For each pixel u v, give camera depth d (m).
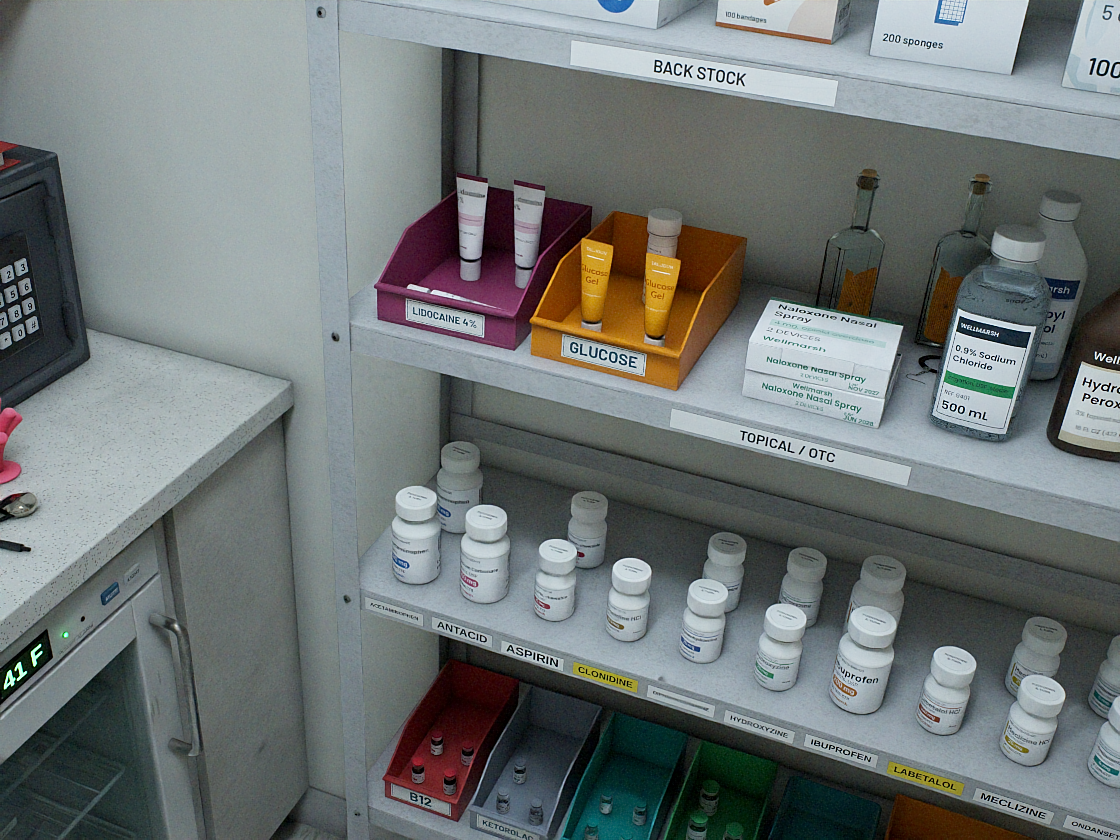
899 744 1.258
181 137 1.588
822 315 1.179
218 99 1.539
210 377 1.708
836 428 1.119
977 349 1.073
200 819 1.844
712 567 1.397
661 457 1.547
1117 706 1.200
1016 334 1.053
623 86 1.337
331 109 1.130
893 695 1.318
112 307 1.776
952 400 1.105
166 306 1.736
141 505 1.450
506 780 1.651
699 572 1.479
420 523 1.395
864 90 0.950
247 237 1.625
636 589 1.330
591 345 1.173
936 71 0.965
